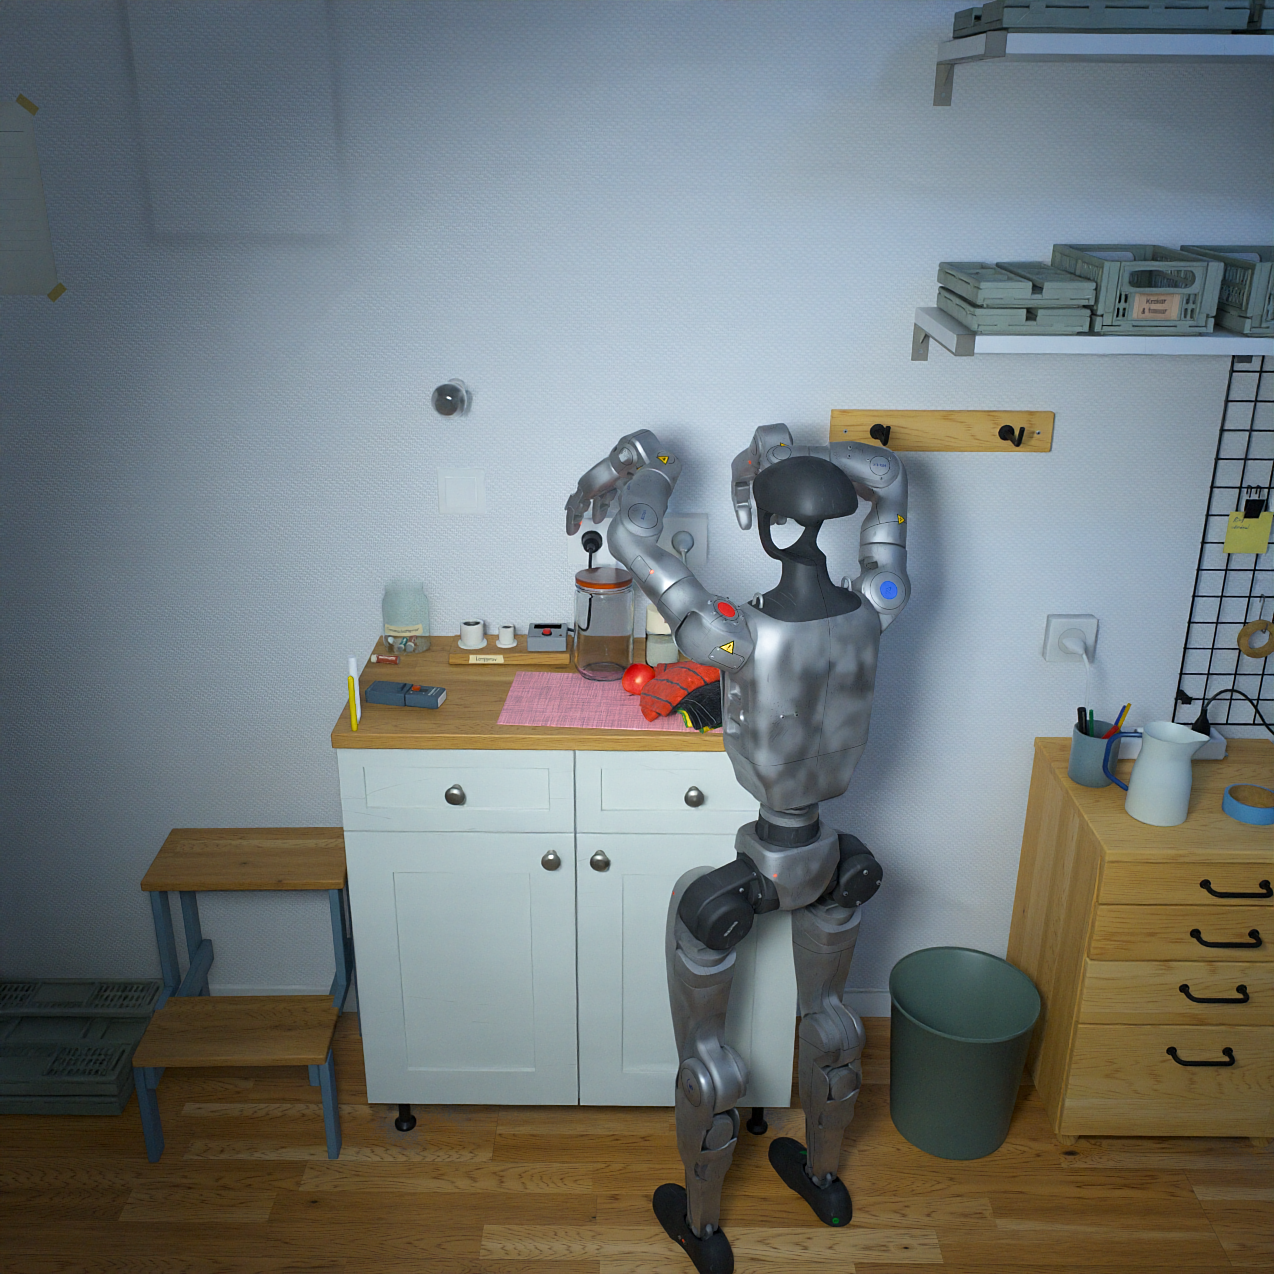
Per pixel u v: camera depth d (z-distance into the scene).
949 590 2.334
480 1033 2.230
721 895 1.844
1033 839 2.441
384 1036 2.223
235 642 2.382
